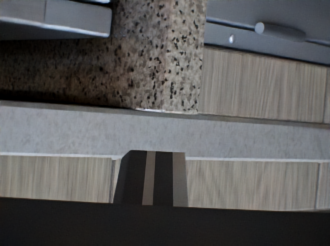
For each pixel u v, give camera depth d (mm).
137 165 168
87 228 110
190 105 465
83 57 514
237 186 544
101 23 484
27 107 421
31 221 111
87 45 511
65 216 113
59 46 537
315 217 116
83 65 513
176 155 177
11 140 416
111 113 461
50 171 436
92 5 479
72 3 468
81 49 516
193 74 465
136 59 471
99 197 461
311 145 595
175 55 454
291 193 586
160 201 147
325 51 608
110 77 490
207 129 516
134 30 474
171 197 150
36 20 443
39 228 109
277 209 576
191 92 465
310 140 594
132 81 473
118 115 465
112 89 488
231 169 538
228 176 537
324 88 605
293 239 109
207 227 112
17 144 419
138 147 477
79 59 517
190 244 107
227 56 527
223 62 525
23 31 490
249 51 551
